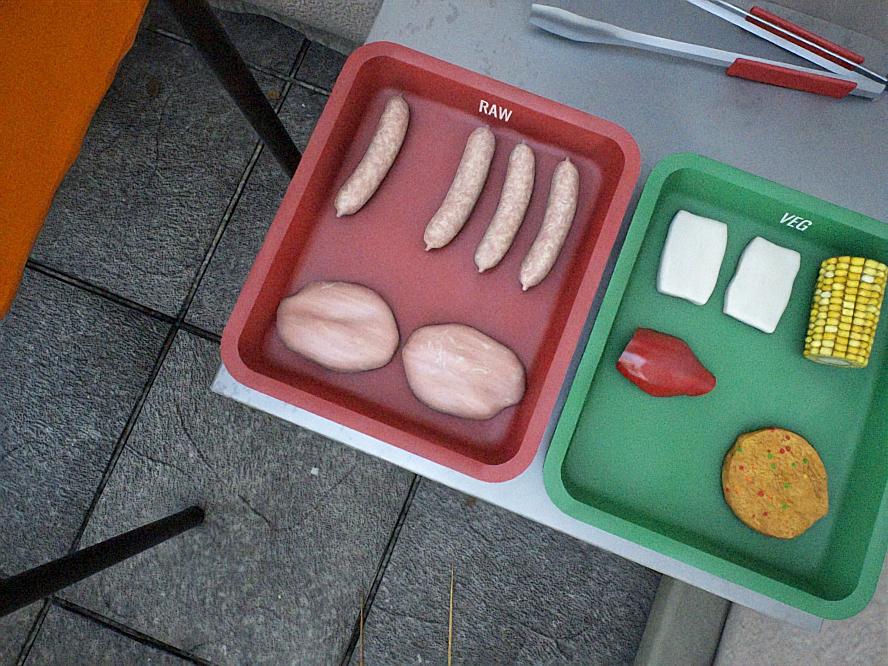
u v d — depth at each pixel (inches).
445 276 19.97
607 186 19.86
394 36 21.30
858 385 19.51
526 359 19.59
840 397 19.45
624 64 21.18
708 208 20.27
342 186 19.57
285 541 35.56
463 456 17.73
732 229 20.23
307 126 39.21
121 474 36.08
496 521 35.77
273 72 39.80
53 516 35.73
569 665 34.65
